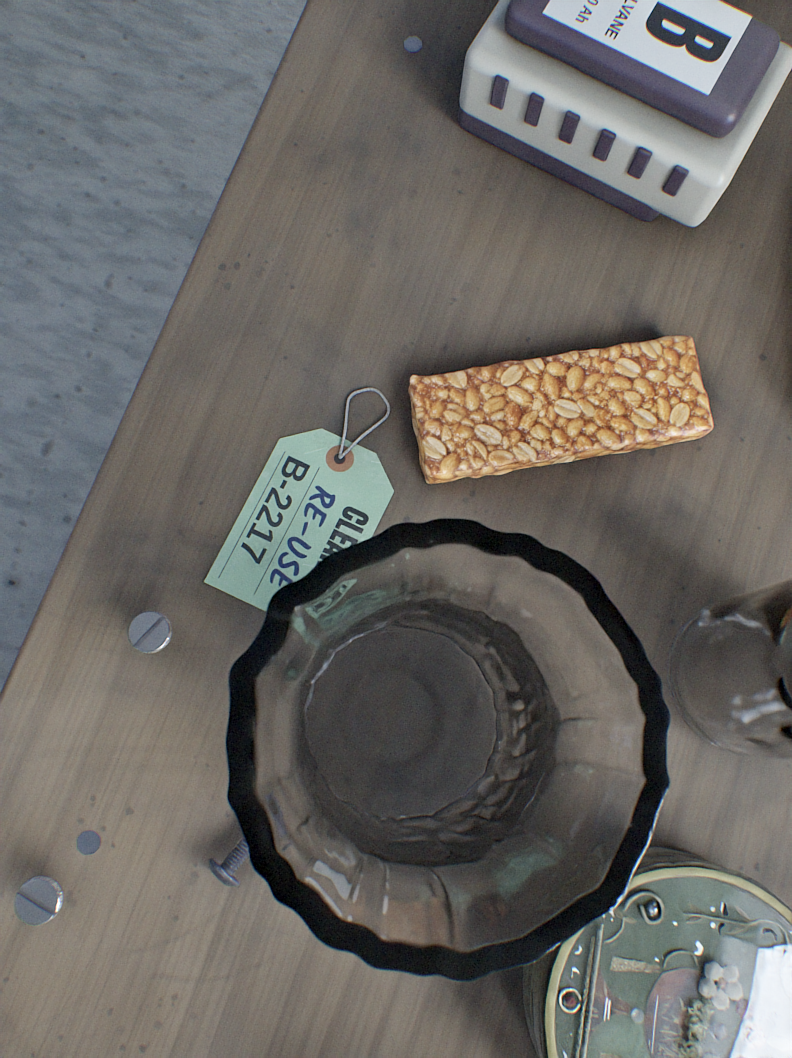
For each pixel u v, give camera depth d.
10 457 1.151
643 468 0.351
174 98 1.273
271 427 0.349
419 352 0.358
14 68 1.273
